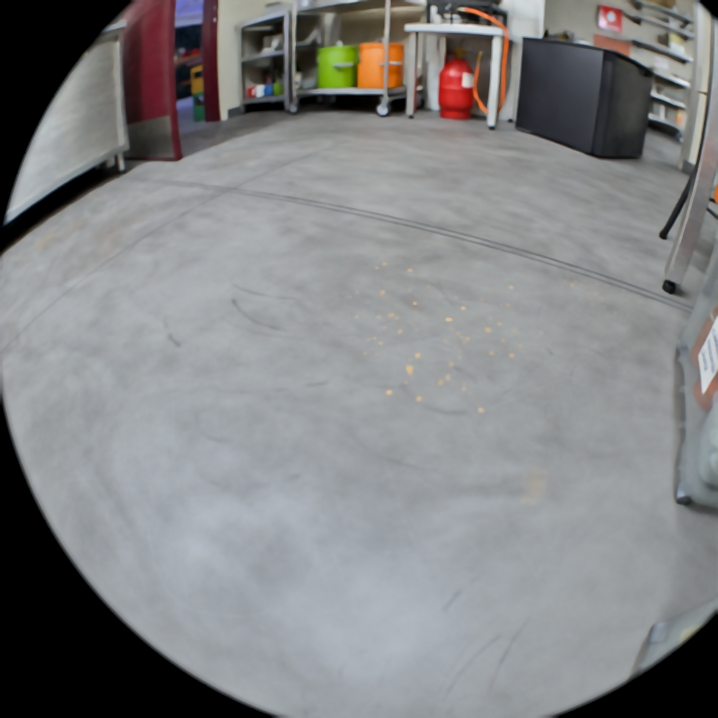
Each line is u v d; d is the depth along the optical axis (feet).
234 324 1.872
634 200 3.836
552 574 0.958
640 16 9.689
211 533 1.006
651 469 1.244
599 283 2.313
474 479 1.266
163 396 1.451
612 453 1.326
